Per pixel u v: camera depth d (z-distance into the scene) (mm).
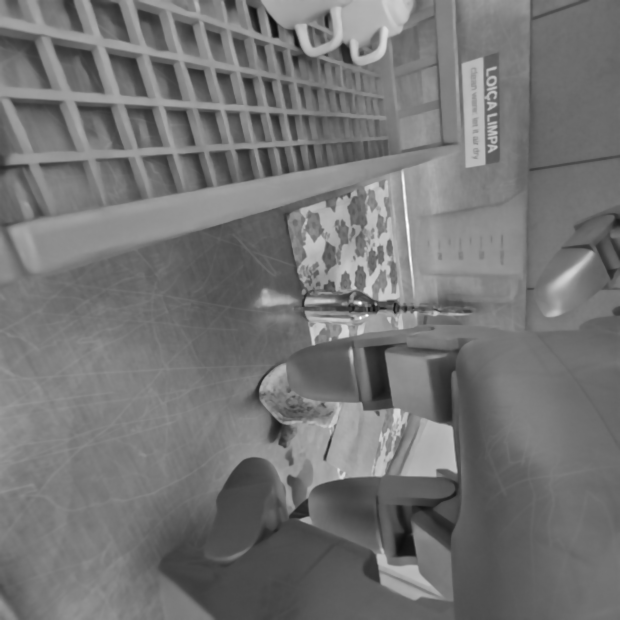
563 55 492
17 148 140
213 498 241
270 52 267
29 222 69
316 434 354
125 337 186
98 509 177
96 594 177
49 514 159
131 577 192
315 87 322
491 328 105
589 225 177
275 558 64
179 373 215
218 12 226
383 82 452
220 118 228
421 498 122
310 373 133
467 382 64
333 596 54
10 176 144
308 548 66
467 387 63
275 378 285
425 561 114
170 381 210
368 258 452
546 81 511
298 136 307
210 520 239
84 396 170
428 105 438
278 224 295
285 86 298
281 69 293
